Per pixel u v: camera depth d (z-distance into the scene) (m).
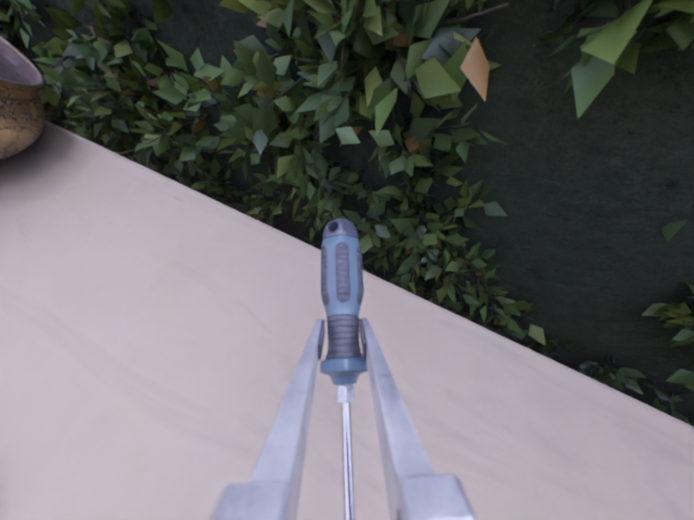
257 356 0.227
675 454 0.230
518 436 0.222
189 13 0.403
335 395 0.220
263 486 0.059
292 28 0.356
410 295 0.275
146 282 0.247
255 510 0.054
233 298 0.250
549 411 0.235
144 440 0.191
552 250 0.459
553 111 0.305
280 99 0.338
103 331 0.222
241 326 0.238
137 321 0.229
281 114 0.457
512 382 0.243
